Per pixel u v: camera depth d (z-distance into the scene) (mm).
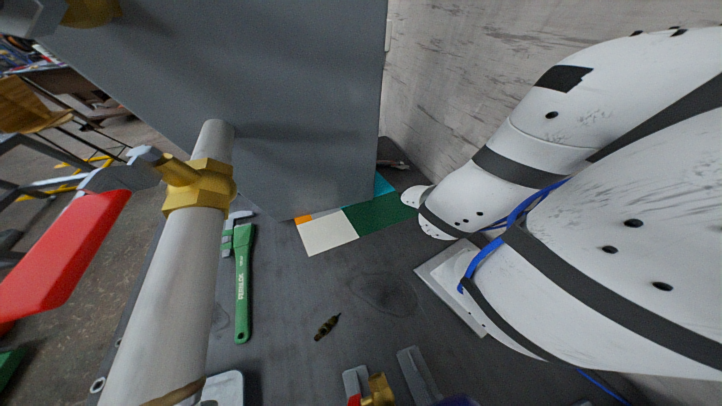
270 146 296
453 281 356
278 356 342
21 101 1226
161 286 98
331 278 432
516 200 180
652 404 294
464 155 468
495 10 295
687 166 50
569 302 81
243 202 605
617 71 101
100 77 173
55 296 59
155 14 150
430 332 356
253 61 194
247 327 365
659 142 61
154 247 508
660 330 60
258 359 341
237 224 547
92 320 937
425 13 420
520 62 290
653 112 98
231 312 394
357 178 450
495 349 335
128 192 92
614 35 203
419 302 391
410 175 657
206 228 130
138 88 188
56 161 1944
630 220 56
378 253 468
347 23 188
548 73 129
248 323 372
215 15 159
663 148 58
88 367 815
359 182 470
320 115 271
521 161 161
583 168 267
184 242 117
